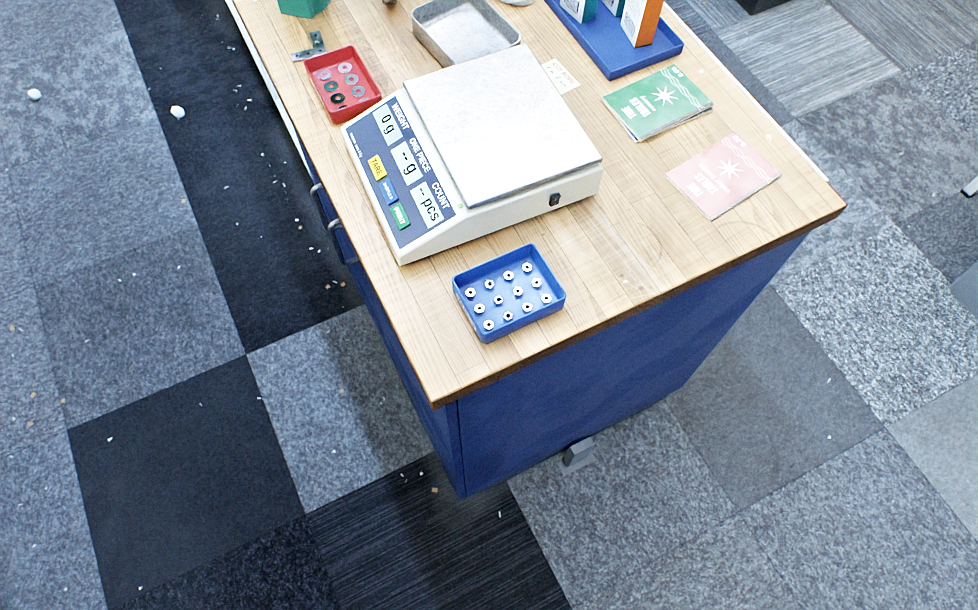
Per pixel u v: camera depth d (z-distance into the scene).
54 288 1.953
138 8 2.509
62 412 1.779
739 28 2.480
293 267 1.992
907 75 2.373
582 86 1.092
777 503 1.679
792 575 1.600
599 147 1.033
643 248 0.948
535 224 0.966
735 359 1.862
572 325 0.891
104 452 1.730
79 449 1.733
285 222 2.066
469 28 1.150
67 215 2.073
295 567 1.603
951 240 2.049
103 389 1.810
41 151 2.189
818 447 1.746
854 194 2.129
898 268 2.002
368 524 1.650
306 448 1.738
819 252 2.027
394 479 1.702
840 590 1.585
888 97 2.324
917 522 1.659
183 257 2.005
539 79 0.974
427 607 1.564
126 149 2.196
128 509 1.664
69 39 2.430
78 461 1.718
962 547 1.632
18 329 1.891
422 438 1.752
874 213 2.095
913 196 2.126
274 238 2.039
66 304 1.929
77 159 2.175
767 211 0.979
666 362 1.367
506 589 1.583
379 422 1.772
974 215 2.093
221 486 1.691
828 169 2.175
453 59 1.115
